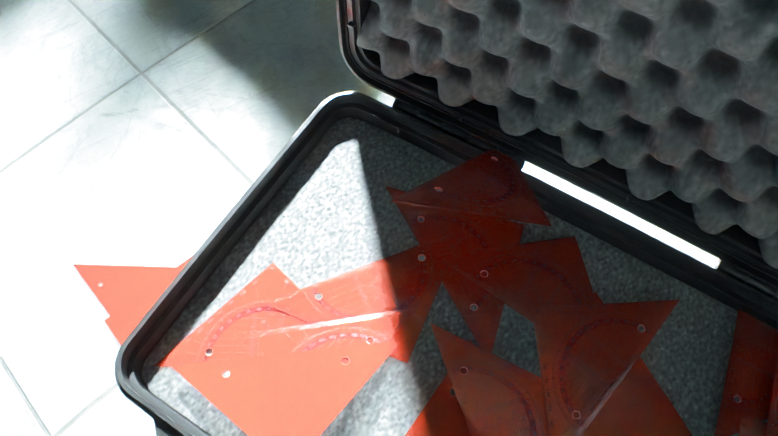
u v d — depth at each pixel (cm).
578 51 37.8
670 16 32.0
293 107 68.4
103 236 60.8
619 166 41.7
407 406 40.3
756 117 34.3
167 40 73.6
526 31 37.1
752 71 31.2
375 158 49.6
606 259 45.3
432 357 41.8
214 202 62.6
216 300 43.8
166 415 38.3
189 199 62.8
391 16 43.5
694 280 43.5
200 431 38.4
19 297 57.6
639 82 36.7
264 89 69.6
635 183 42.9
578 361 40.9
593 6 33.5
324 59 71.8
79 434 51.5
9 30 75.3
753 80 31.2
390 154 49.8
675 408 39.9
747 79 31.5
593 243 45.9
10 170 64.7
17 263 59.4
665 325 42.7
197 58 72.1
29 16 76.5
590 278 44.5
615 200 44.7
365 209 47.3
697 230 42.7
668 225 43.7
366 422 39.8
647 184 42.6
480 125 47.4
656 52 33.3
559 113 42.3
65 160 65.3
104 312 56.9
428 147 49.5
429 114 48.8
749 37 29.3
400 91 49.4
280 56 72.0
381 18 44.0
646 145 40.2
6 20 76.3
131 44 73.4
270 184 47.1
